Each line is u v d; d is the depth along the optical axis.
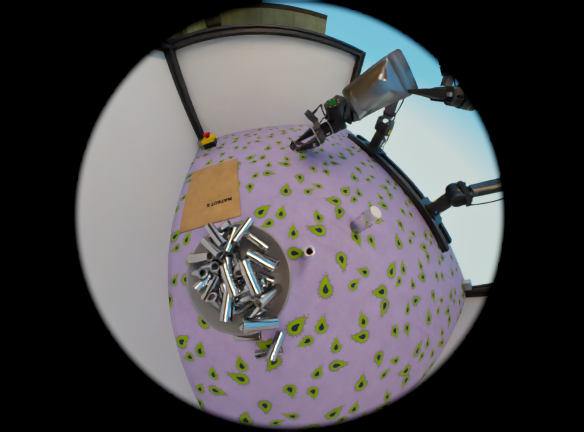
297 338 0.155
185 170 0.367
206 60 0.194
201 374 0.081
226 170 0.378
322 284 0.214
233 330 0.129
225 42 0.155
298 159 0.426
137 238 0.132
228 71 0.279
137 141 0.127
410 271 0.216
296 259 0.240
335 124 0.302
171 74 0.158
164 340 0.088
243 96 0.417
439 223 0.263
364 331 0.154
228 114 0.472
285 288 0.179
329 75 0.393
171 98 0.213
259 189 0.337
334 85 0.452
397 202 0.345
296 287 0.210
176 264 0.207
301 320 0.175
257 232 0.232
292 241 0.261
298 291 0.206
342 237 0.269
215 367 0.100
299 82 0.419
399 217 0.309
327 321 0.173
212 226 0.186
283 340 0.141
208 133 0.432
